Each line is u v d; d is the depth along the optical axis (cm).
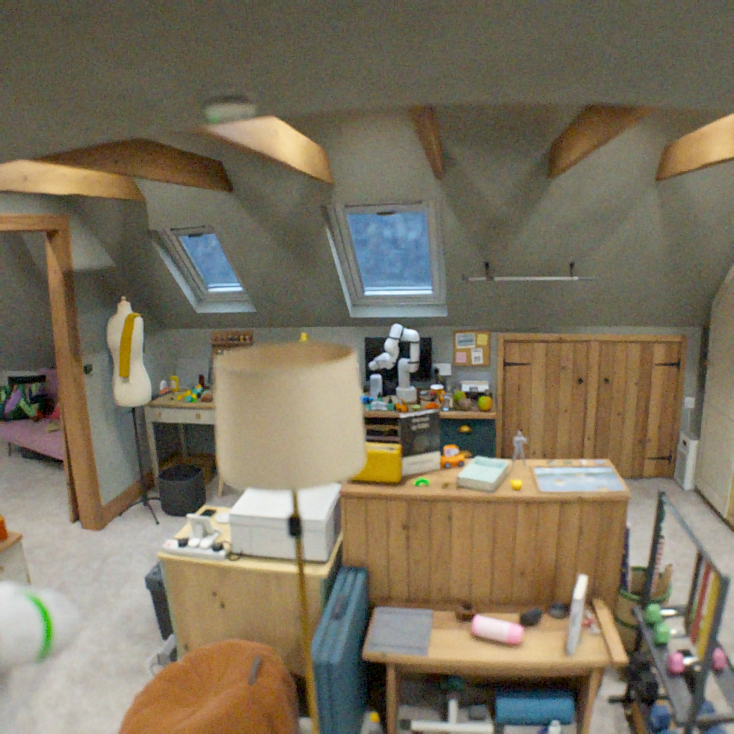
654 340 414.3
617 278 370.8
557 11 72.5
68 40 71.9
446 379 432.5
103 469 390.8
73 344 355.0
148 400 386.9
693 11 66.8
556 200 317.7
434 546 223.5
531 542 216.4
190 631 236.6
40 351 542.6
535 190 313.2
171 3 65.7
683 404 420.6
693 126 258.1
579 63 95.8
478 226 344.0
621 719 203.0
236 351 142.9
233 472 124.0
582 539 212.7
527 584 220.2
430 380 431.2
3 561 233.1
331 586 233.0
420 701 226.7
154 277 417.4
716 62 86.4
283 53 90.7
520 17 75.7
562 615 205.9
